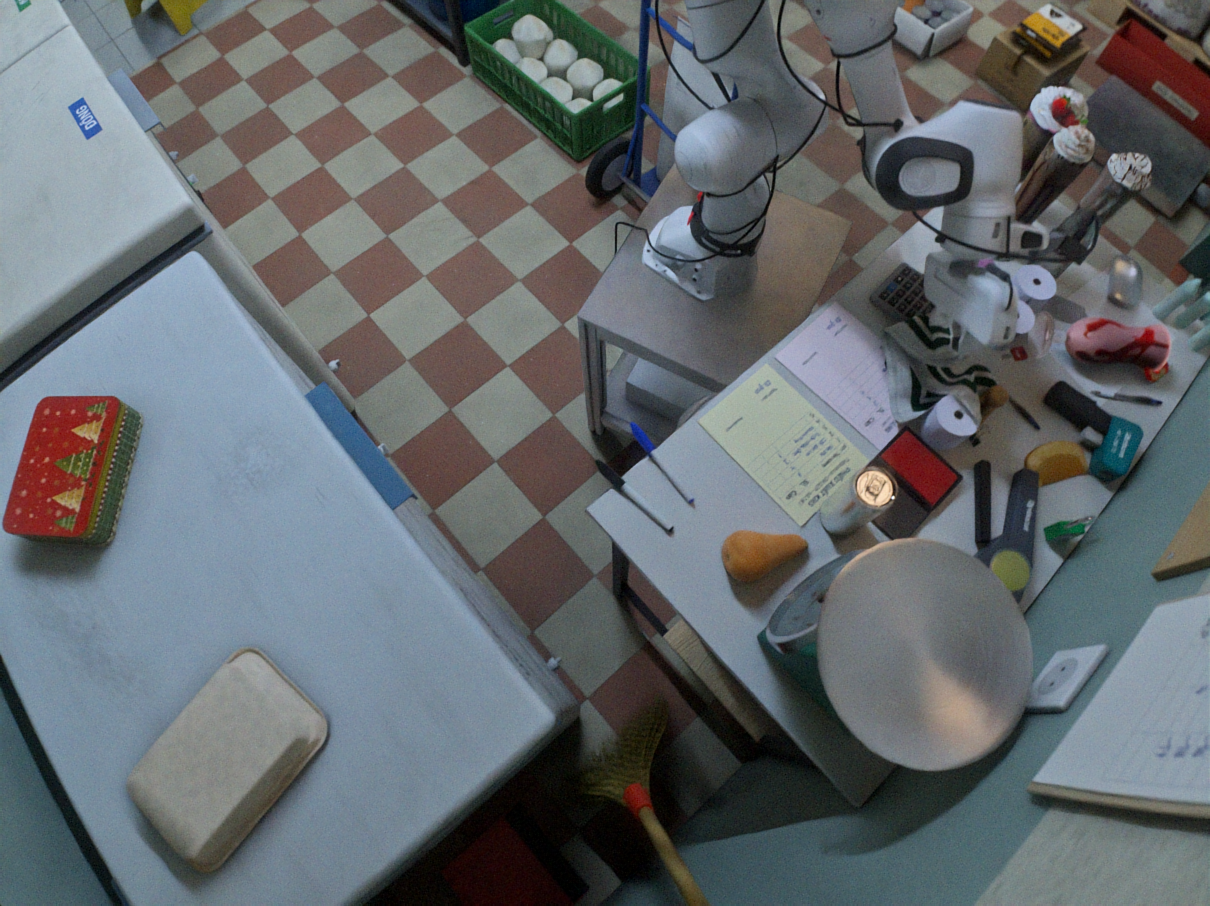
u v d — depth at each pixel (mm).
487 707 753
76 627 776
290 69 2328
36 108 1101
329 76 2309
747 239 1135
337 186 2111
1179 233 2085
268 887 675
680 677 1564
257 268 1991
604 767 1349
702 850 1161
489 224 2053
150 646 771
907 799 714
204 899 666
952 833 581
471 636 783
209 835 655
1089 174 2171
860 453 965
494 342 1897
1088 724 518
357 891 678
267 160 2158
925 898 526
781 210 1342
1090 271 1097
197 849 649
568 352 1886
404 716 748
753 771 1364
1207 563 570
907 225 2066
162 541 820
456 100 2255
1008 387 1011
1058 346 1039
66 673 754
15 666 754
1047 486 950
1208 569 569
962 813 596
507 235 2037
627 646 1589
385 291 1959
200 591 798
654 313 1249
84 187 1020
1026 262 1101
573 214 2069
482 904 1374
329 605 794
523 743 740
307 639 779
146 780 673
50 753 717
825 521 907
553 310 1938
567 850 1422
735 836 1086
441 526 1696
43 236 983
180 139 2204
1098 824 428
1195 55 2287
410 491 868
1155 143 2137
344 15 2441
